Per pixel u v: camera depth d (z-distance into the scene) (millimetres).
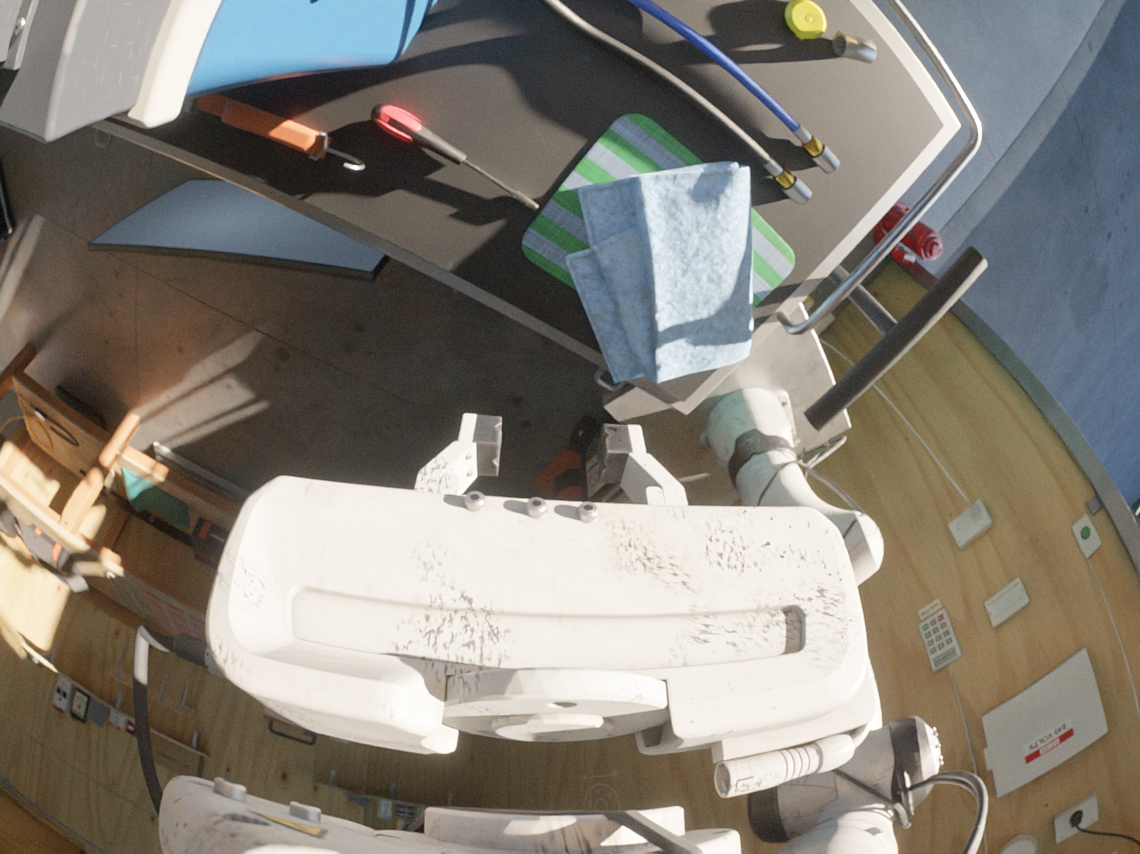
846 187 452
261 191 437
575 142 435
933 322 403
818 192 461
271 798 1589
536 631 112
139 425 1918
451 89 387
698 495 998
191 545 2187
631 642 112
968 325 1039
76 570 1382
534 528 133
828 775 311
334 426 1968
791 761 95
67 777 712
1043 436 761
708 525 140
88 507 1440
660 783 1359
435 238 503
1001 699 598
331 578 111
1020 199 1155
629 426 184
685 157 443
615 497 1619
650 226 469
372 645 102
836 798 287
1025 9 524
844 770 304
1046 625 579
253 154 400
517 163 449
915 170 424
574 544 130
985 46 751
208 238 824
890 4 246
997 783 433
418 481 149
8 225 855
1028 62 705
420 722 86
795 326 543
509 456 2116
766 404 780
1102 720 276
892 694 883
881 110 376
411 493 137
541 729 100
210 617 88
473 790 2324
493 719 102
